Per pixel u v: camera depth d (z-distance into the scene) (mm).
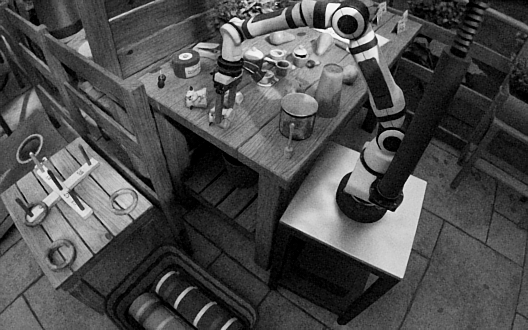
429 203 1663
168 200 1049
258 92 995
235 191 1389
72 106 1277
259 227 1143
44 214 1030
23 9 1823
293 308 1271
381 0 3311
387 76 606
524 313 1161
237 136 853
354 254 800
